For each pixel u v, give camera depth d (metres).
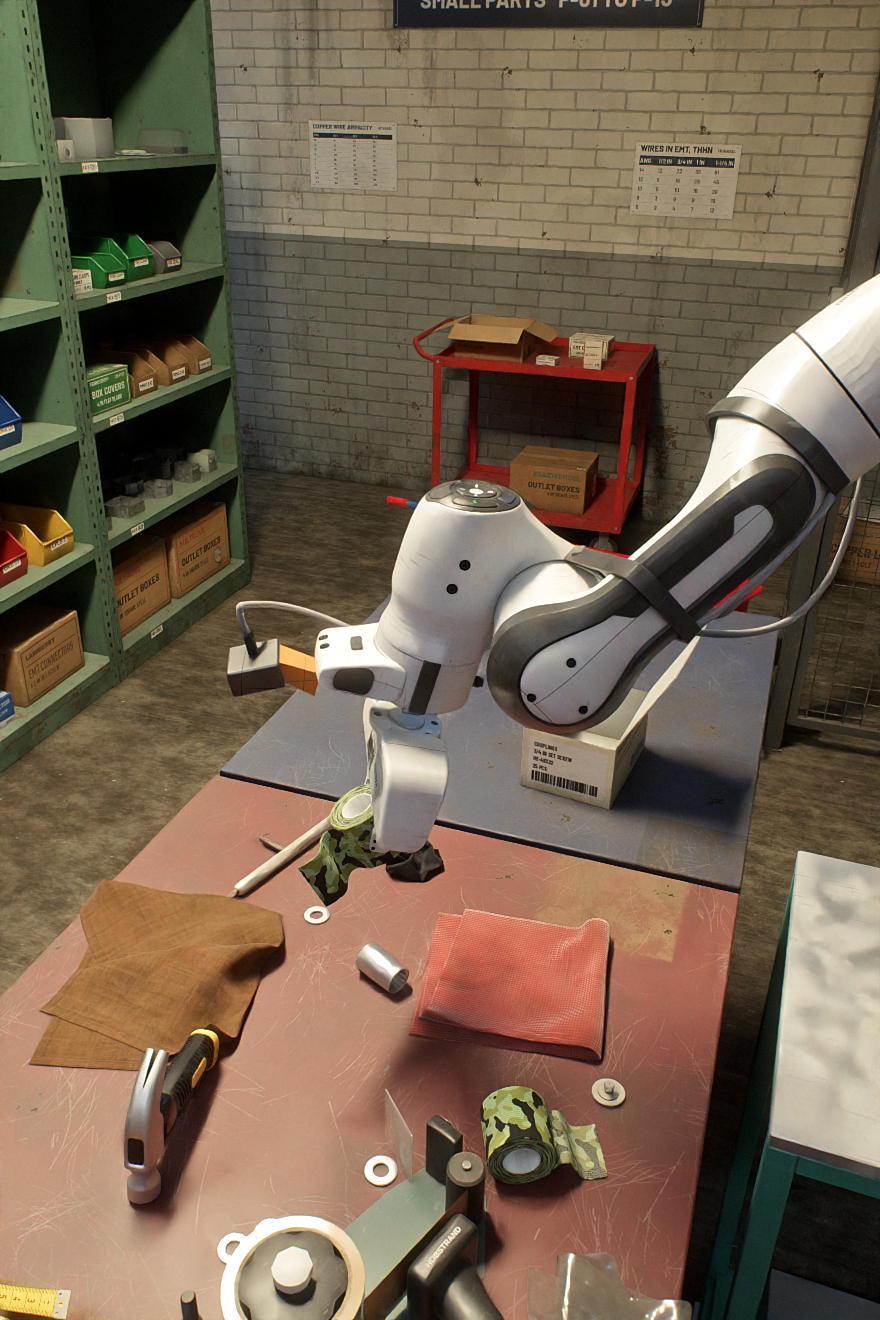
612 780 1.296
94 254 3.305
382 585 4.344
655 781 1.373
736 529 0.696
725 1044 2.237
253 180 5.009
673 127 4.327
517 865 1.215
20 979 1.044
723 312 4.567
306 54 4.683
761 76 4.149
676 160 4.373
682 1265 0.798
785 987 1.052
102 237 3.324
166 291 3.902
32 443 3.012
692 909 1.154
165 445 4.092
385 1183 0.851
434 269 4.904
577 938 1.092
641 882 1.193
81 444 3.170
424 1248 0.764
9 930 2.502
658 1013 1.020
